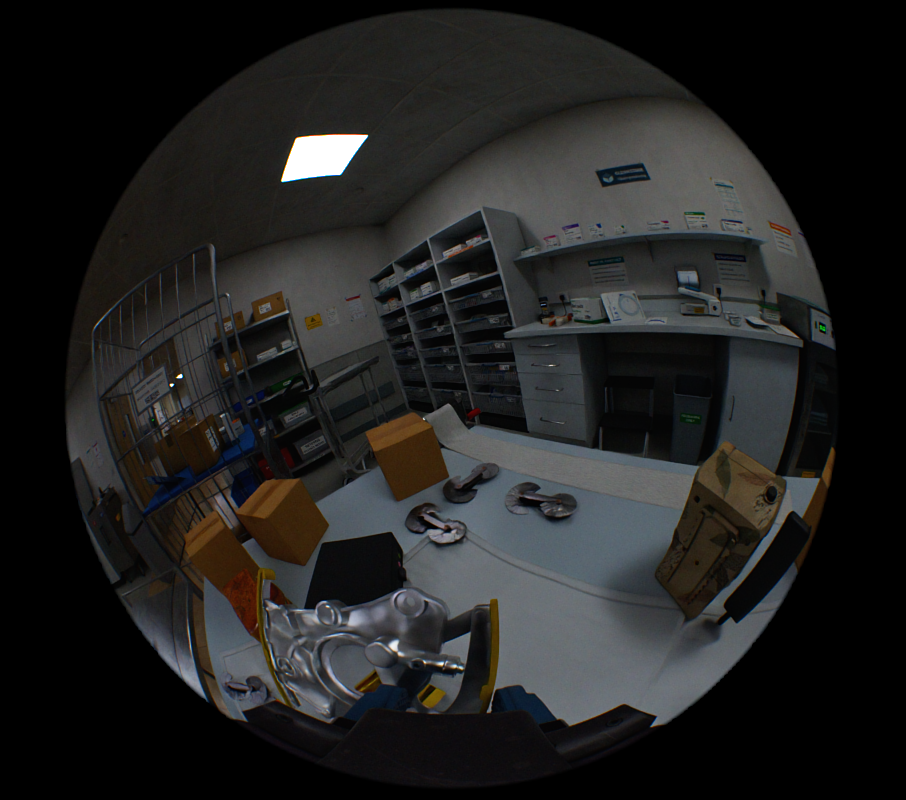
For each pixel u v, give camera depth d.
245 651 0.115
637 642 0.101
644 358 1.563
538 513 0.320
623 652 0.099
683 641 0.065
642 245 1.207
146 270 0.722
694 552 0.103
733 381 0.706
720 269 0.795
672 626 0.091
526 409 1.916
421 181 2.155
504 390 2.436
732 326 0.635
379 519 0.390
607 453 0.383
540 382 1.726
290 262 2.411
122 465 0.886
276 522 0.280
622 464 0.343
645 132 0.583
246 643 0.130
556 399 1.679
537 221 1.711
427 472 0.438
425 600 0.087
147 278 0.308
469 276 2.024
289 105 0.414
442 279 2.206
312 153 1.044
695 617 0.078
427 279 2.886
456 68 0.481
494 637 0.070
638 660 0.081
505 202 1.807
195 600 0.676
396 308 2.883
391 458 0.405
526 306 1.920
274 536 0.279
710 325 0.736
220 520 0.264
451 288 2.147
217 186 0.717
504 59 0.361
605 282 1.561
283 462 1.254
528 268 1.926
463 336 2.418
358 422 3.238
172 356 3.315
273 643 0.067
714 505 0.095
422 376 3.084
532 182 1.533
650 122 0.468
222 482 2.755
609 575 0.191
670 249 1.054
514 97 0.806
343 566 0.255
